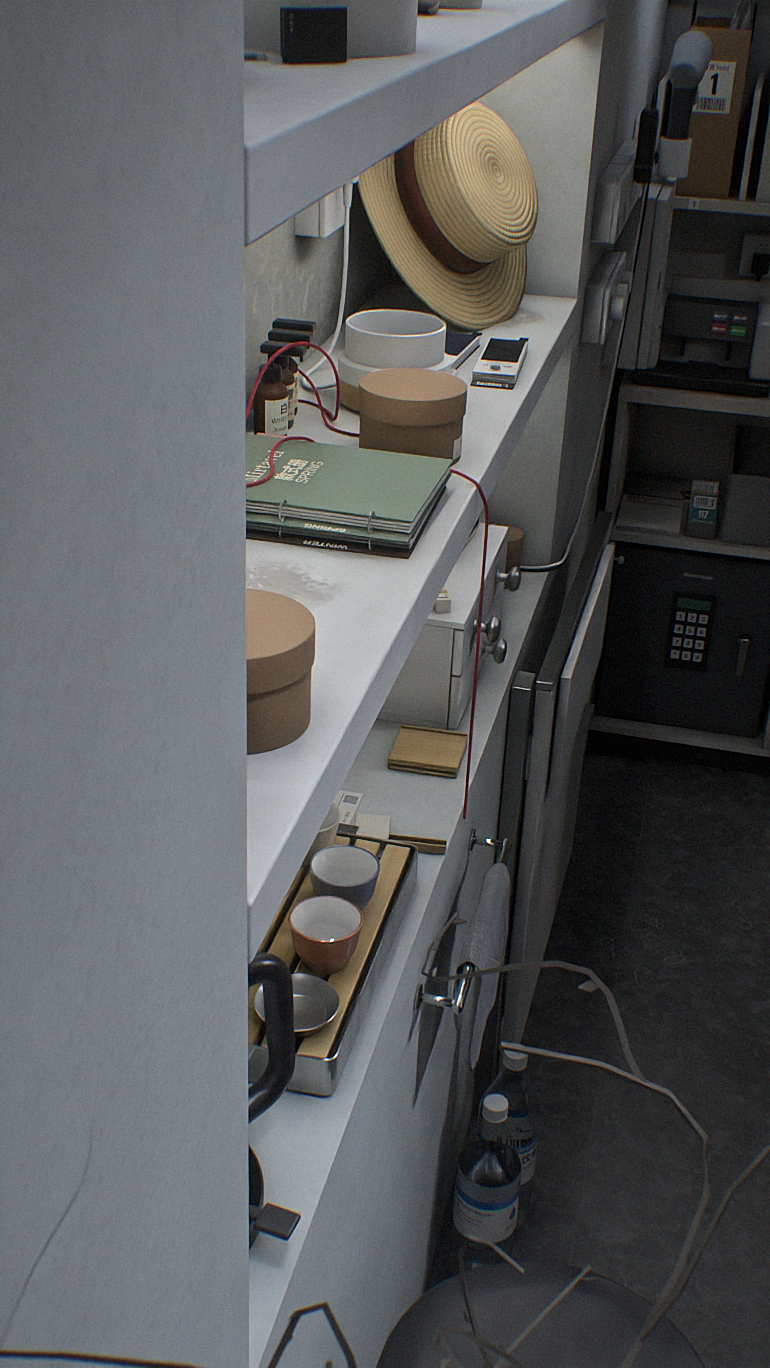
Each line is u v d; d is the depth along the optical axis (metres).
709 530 3.097
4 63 0.438
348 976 1.374
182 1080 0.771
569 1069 2.485
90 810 0.591
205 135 0.605
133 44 0.524
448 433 1.469
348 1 0.965
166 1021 0.729
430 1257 2.093
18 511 0.490
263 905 0.874
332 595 1.213
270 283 1.616
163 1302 0.798
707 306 2.948
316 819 0.977
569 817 2.725
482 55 1.149
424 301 1.874
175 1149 0.777
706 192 2.874
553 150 2.035
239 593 0.743
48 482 0.509
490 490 1.541
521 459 2.246
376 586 1.231
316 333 1.825
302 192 0.741
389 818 1.651
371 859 1.460
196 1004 0.776
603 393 2.861
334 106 0.776
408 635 1.205
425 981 1.622
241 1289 0.974
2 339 0.462
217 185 0.627
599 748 3.409
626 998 2.650
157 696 0.648
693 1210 2.230
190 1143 0.803
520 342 1.850
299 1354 1.212
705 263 3.229
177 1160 0.784
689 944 2.793
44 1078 0.585
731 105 2.795
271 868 0.880
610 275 2.290
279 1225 1.121
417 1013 1.597
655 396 2.962
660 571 3.175
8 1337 0.588
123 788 0.623
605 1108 2.409
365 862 1.468
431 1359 1.276
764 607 3.155
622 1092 2.443
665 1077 2.477
